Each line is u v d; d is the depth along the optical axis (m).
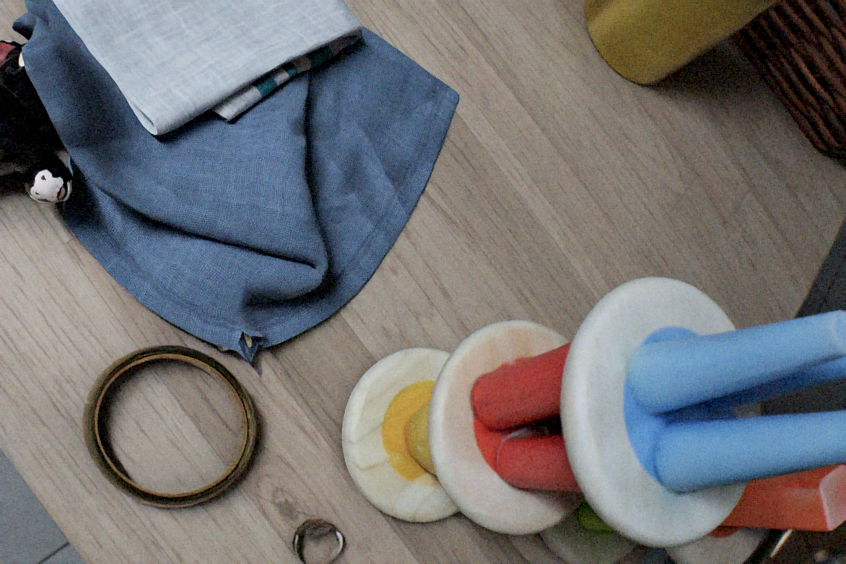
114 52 0.358
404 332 0.353
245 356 0.321
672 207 0.416
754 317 0.401
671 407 0.179
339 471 0.322
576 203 0.401
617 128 0.428
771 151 0.456
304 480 0.318
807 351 0.138
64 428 0.307
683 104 0.450
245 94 0.359
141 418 0.315
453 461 0.247
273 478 0.316
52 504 0.295
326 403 0.333
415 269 0.366
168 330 0.332
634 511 0.175
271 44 0.367
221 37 0.371
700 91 0.458
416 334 0.354
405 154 0.388
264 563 0.301
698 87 0.459
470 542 0.320
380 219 0.371
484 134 0.405
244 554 0.301
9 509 1.080
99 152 0.319
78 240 0.339
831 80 0.426
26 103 0.322
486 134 0.405
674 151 0.433
